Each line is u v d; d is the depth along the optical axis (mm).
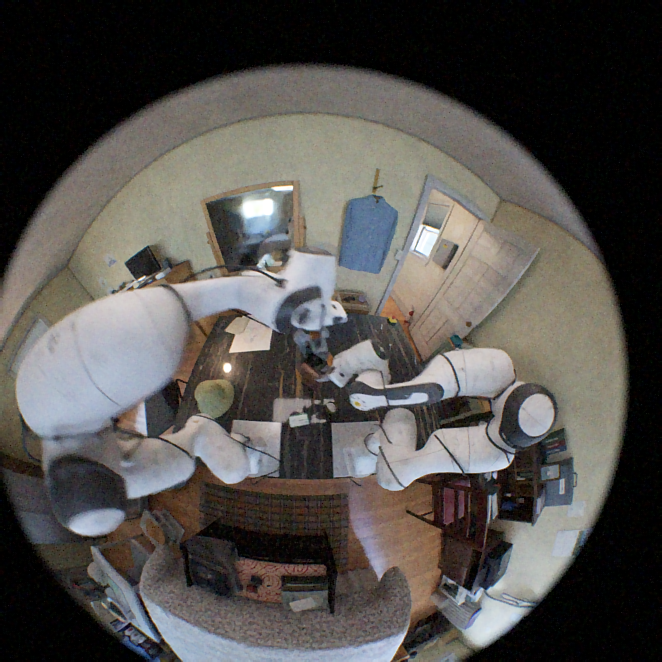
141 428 1245
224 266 166
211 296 173
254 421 706
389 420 369
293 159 324
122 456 97
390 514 937
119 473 66
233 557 469
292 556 563
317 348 332
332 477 595
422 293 1761
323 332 393
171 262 948
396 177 349
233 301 219
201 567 335
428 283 1570
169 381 839
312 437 689
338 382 453
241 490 1062
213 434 323
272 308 188
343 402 779
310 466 621
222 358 922
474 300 809
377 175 381
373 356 345
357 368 409
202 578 284
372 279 1358
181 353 122
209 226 715
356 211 668
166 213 457
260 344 978
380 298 1584
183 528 767
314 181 508
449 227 774
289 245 1016
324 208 728
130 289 749
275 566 466
